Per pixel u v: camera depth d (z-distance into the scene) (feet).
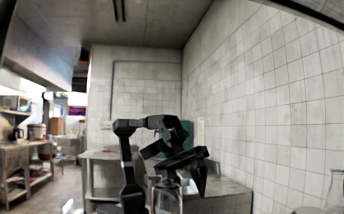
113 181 9.001
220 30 5.362
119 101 9.400
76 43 9.131
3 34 0.638
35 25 6.849
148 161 6.805
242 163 4.011
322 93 2.092
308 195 2.169
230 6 4.675
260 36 3.449
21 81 12.706
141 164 9.345
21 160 7.189
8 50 5.645
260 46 3.467
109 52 9.502
